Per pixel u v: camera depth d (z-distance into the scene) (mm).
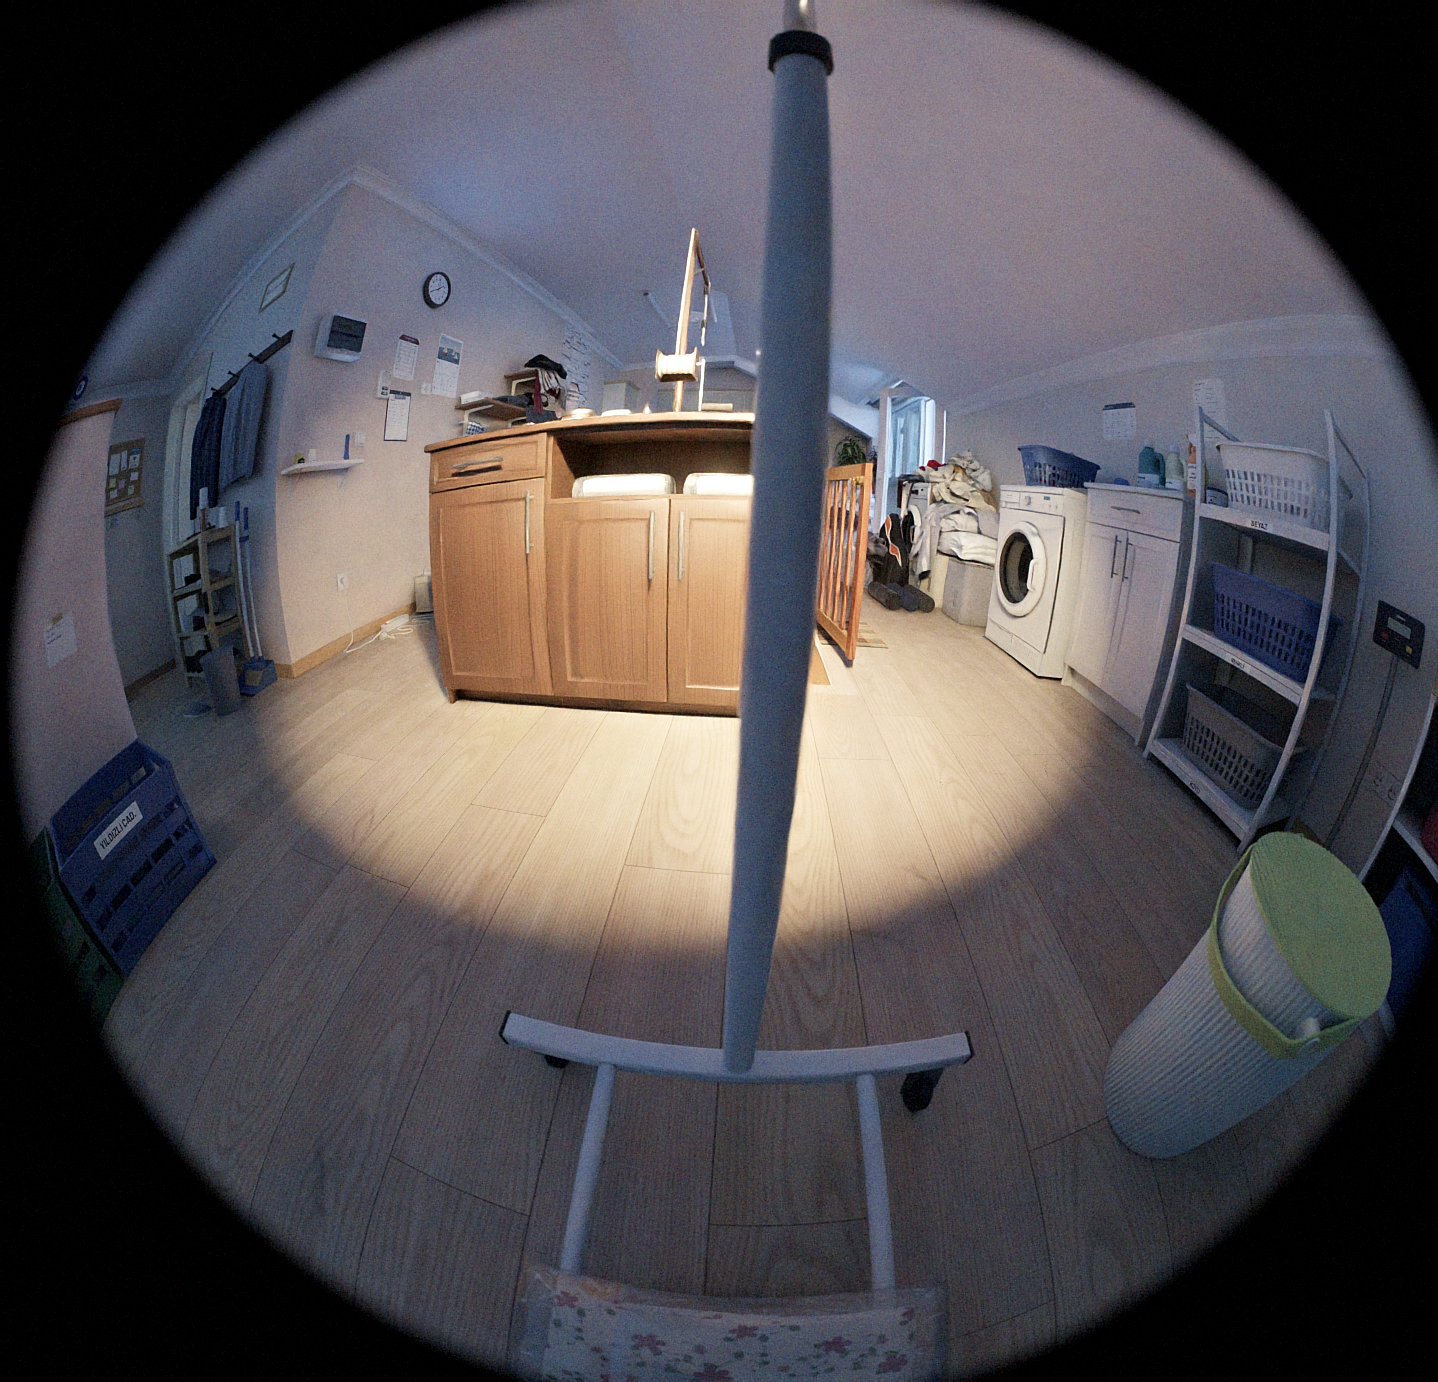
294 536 1335
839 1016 541
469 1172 235
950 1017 518
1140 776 1103
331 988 403
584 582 1203
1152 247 527
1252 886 233
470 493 1101
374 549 1981
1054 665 1826
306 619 1519
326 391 1222
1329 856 203
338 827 746
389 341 1503
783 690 205
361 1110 245
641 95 615
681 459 1361
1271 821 672
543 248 2050
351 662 1668
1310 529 430
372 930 543
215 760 798
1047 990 526
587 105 621
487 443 1048
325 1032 326
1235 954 216
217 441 891
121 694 332
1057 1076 373
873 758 1218
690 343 5159
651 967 613
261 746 943
